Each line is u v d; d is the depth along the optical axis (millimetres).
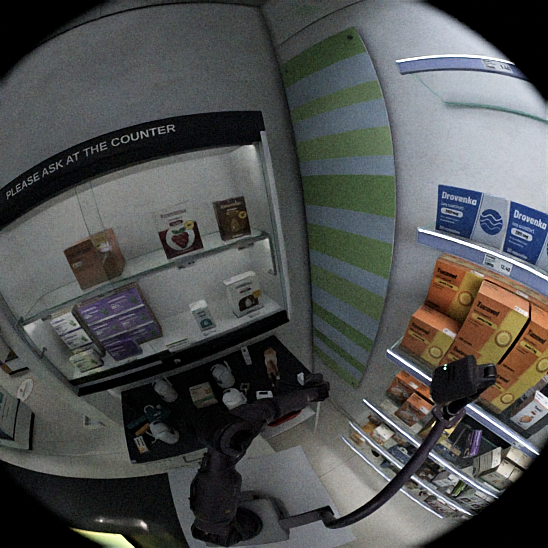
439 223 248
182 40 323
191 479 399
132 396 770
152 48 299
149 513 438
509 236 142
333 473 828
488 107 120
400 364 386
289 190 825
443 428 179
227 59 451
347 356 979
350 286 797
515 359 138
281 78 576
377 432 562
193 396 737
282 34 376
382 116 371
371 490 602
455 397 158
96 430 1121
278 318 717
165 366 592
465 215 201
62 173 261
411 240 506
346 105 438
